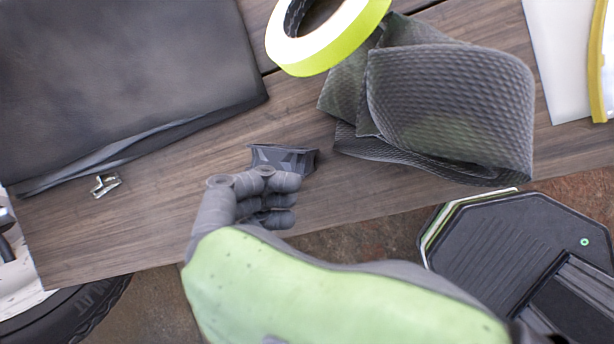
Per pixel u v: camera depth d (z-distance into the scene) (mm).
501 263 738
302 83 256
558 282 672
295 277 73
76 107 306
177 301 1362
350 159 255
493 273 747
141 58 277
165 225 320
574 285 637
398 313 59
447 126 154
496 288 749
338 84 229
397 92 170
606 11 185
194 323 1355
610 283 565
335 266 78
